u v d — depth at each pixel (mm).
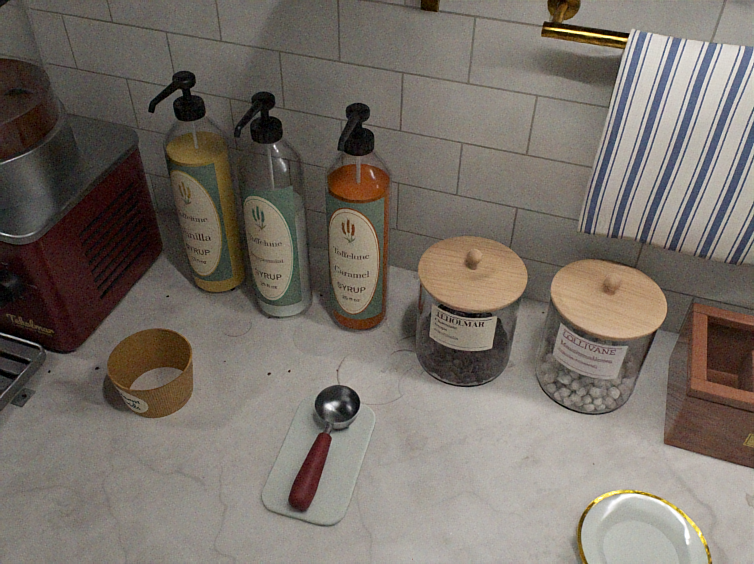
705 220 716
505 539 713
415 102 829
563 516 732
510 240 911
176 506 736
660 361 883
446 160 866
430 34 770
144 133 1002
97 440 793
